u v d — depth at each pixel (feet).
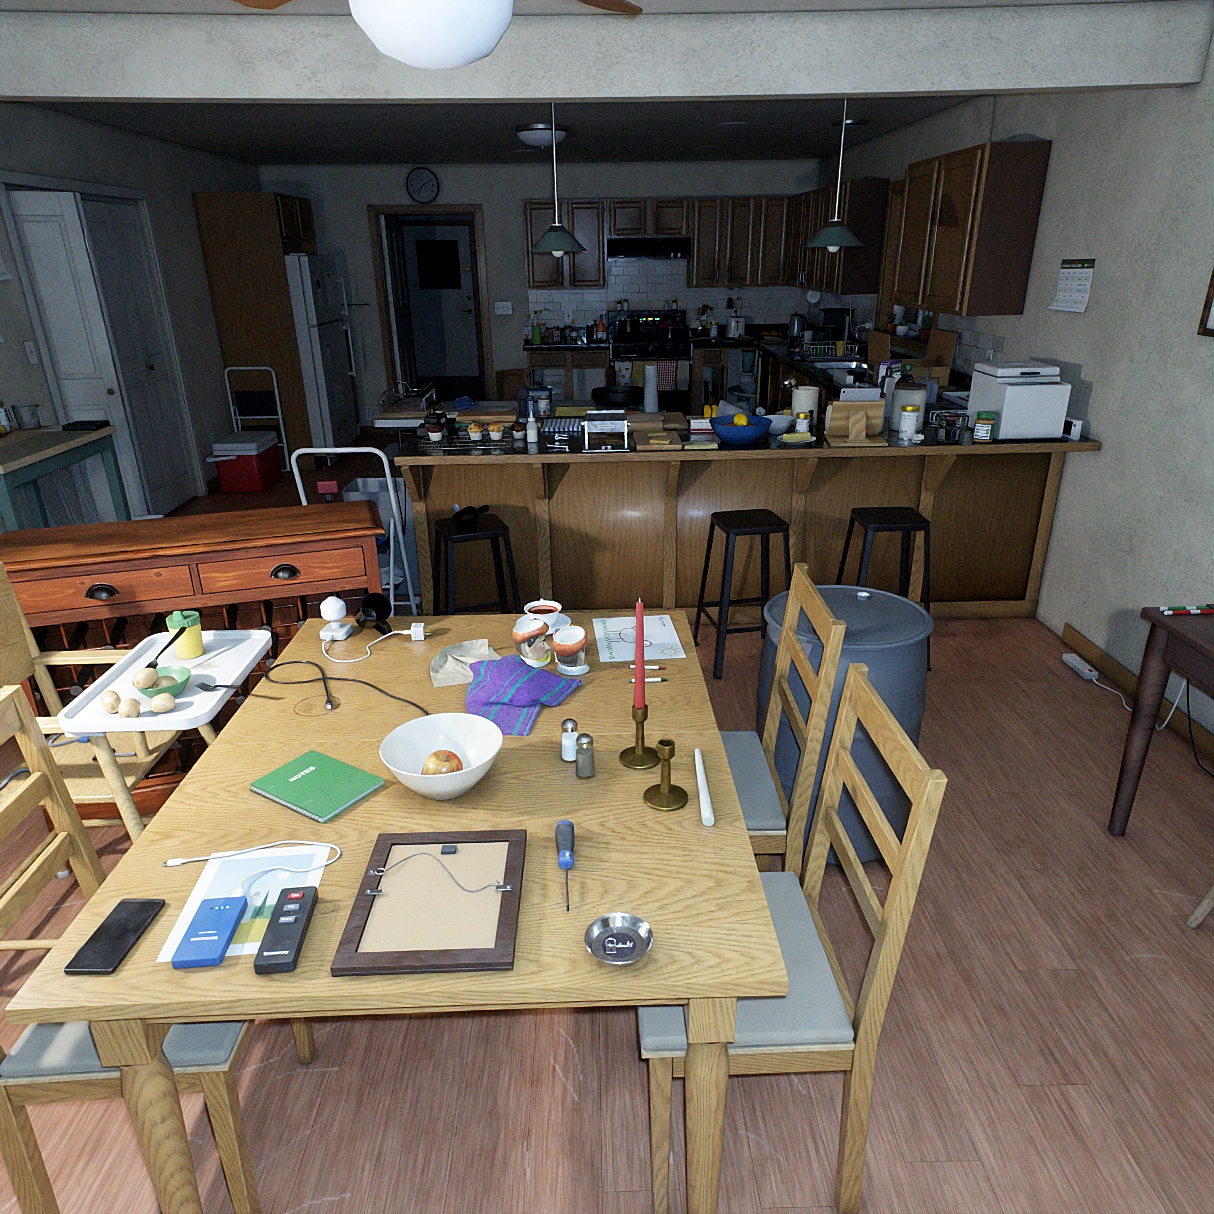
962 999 7.085
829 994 5.194
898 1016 6.933
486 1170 5.831
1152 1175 5.783
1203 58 10.289
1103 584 12.388
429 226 40.277
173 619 7.107
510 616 8.099
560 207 26.031
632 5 5.758
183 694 6.662
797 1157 5.886
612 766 5.717
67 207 15.326
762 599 13.326
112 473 14.990
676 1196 5.658
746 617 14.143
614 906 4.500
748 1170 5.808
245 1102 6.329
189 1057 4.890
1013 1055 6.605
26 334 15.481
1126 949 7.578
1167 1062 6.555
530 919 4.422
